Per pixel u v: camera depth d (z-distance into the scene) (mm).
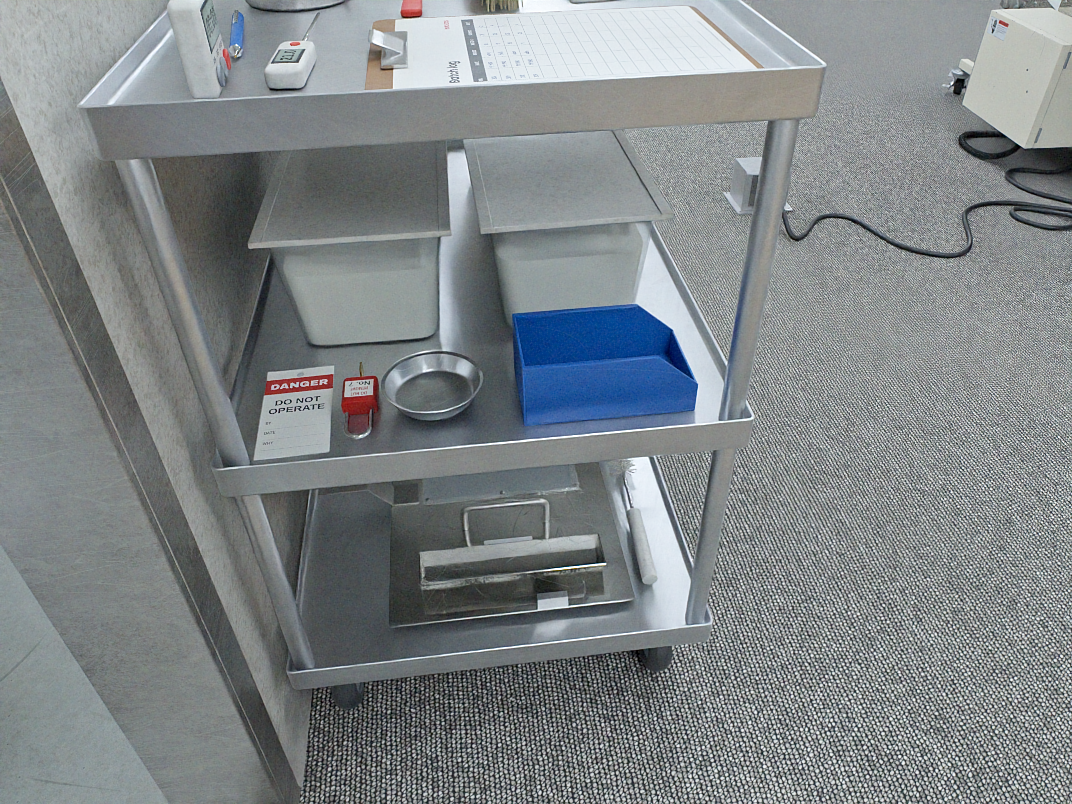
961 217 2367
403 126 598
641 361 815
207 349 713
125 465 626
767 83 612
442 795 1078
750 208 2413
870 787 1078
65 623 728
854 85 3297
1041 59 2335
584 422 854
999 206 2420
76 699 1195
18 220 503
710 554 972
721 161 2712
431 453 804
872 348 1860
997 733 1134
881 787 1077
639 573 1137
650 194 924
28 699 1197
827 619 1286
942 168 2642
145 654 769
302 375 926
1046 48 2312
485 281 1084
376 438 839
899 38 3814
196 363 713
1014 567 1361
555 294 956
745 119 628
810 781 1085
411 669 1030
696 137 2882
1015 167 2639
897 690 1188
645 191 932
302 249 929
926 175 2601
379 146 1051
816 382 1764
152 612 733
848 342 1881
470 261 1128
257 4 825
